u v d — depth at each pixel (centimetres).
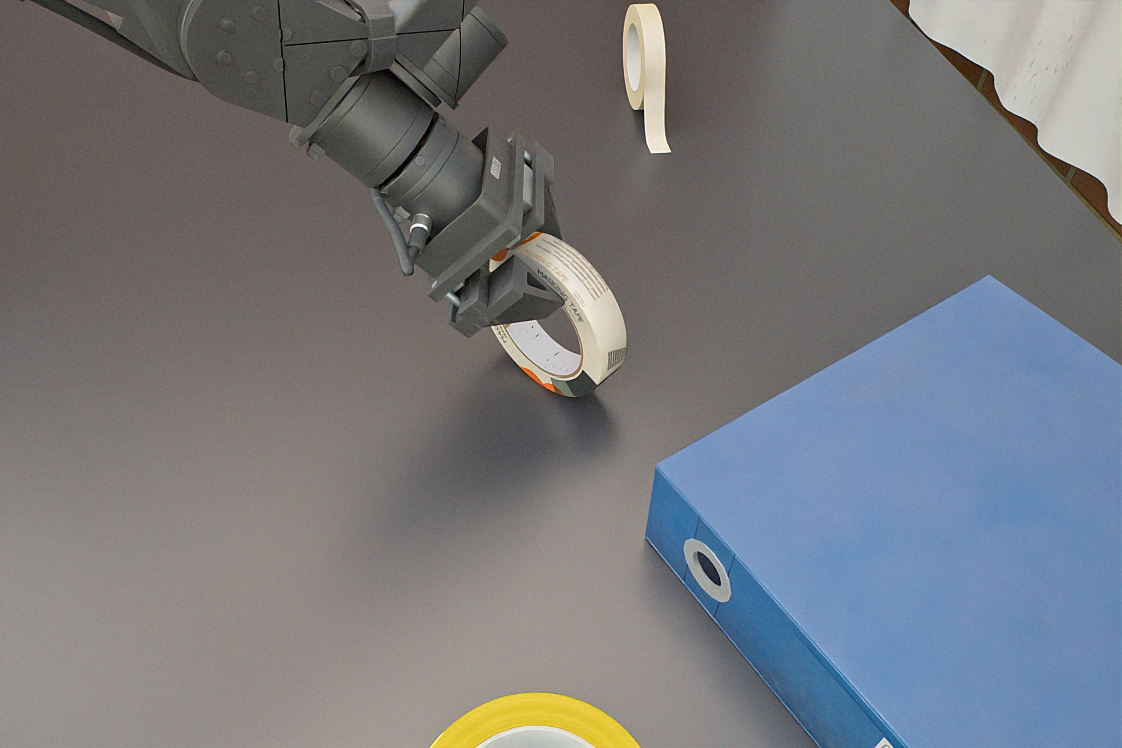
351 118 40.4
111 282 63.7
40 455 52.1
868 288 63.5
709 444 43.6
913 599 37.5
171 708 41.1
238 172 74.1
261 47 34.6
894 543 39.5
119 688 41.8
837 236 67.9
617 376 57.1
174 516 49.0
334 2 38.3
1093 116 72.2
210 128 79.3
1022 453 43.2
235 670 42.6
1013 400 45.8
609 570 46.8
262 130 79.0
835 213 70.1
